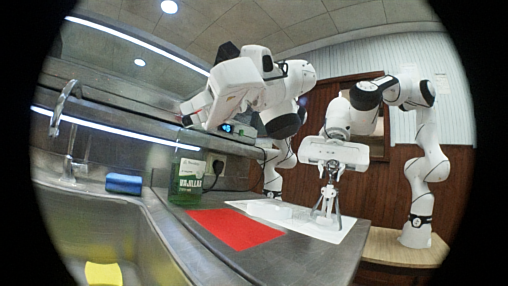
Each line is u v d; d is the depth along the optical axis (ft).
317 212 1.562
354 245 0.760
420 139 1.617
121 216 0.973
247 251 0.667
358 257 0.615
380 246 1.552
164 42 1.314
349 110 1.639
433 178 1.314
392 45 3.836
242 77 0.662
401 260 1.083
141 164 1.447
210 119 0.970
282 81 0.982
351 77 4.711
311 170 5.329
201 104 0.757
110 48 6.961
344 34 4.998
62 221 0.591
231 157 2.312
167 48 1.348
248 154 2.095
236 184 2.324
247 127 2.144
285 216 1.234
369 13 3.695
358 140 13.007
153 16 5.107
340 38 5.187
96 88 0.916
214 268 0.498
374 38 4.313
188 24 5.767
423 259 0.922
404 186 3.240
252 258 0.610
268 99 0.969
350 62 4.931
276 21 5.278
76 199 0.724
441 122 2.654
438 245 1.055
